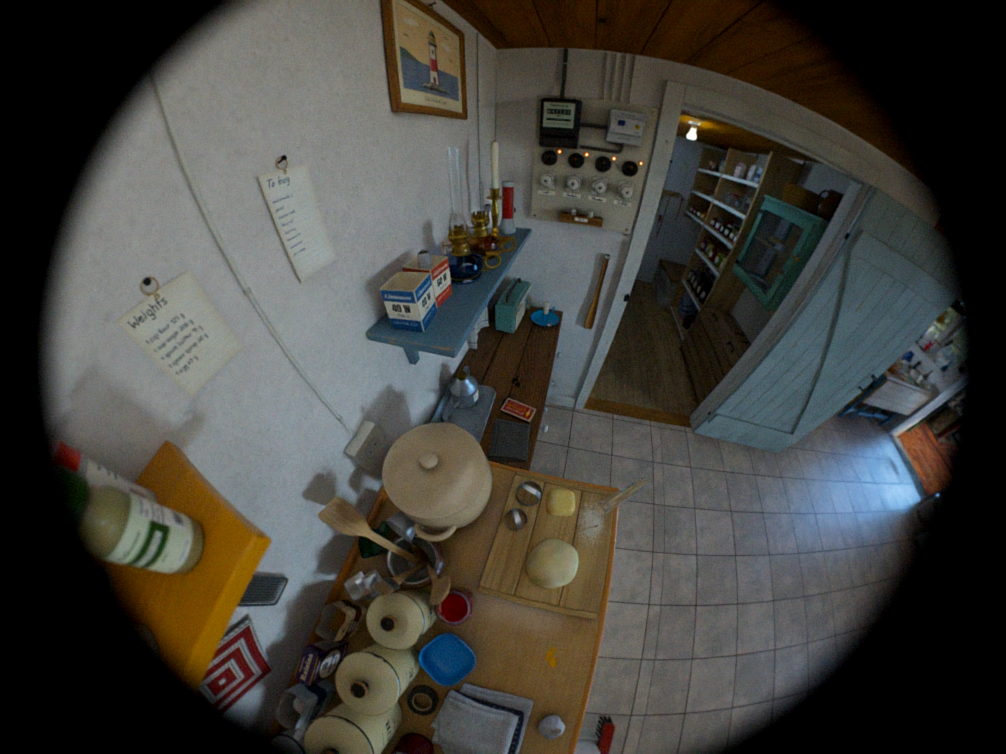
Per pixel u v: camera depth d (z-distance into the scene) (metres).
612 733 0.425
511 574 0.465
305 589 0.331
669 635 0.788
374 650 0.272
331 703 0.224
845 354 0.799
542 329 1.192
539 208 0.963
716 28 0.226
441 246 0.673
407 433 0.478
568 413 1.832
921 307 0.431
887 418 1.347
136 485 0.093
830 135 0.371
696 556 1.071
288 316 0.292
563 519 0.555
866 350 0.716
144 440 0.124
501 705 0.263
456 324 0.478
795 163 0.961
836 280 0.651
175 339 0.150
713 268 1.885
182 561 0.075
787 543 0.983
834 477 1.209
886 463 1.132
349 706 0.178
